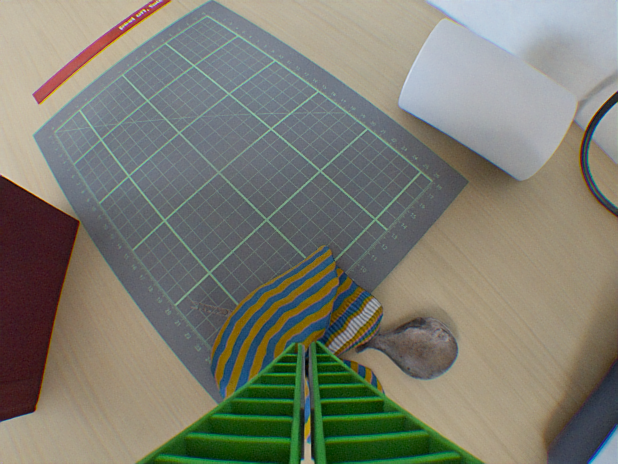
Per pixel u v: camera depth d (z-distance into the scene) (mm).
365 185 220
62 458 166
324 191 219
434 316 194
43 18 308
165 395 182
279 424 76
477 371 182
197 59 262
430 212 213
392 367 185
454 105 186
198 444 66
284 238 209
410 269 203
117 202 221
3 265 150
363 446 66
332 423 76
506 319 191
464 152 229
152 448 171
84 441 171
